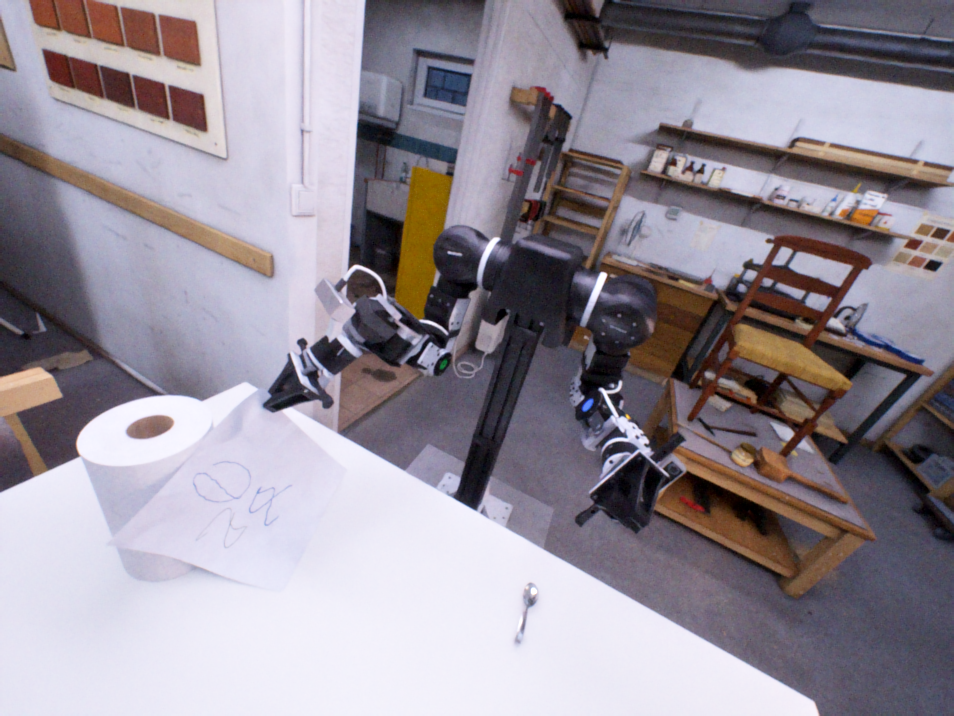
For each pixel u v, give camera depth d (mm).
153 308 1465
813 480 1558
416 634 515
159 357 1591
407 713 442
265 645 466
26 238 1767
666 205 3017
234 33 853
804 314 1739
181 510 456
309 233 1065
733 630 1367
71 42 1102
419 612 539
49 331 1900
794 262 2789
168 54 939
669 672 548
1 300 2025
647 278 2808
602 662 539
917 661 1433
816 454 1760
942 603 1722
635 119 2909
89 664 415
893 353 2391
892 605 1643
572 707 484
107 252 1470
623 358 638
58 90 1215
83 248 1548
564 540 1534
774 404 1812
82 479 592
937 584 1822
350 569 569
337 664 466
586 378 696
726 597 1480
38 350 1767
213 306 1277
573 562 1455
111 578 488
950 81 2189
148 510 412
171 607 477
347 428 1796
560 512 1658
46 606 449
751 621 1415
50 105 1285
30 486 564
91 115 1202
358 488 698
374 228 3840
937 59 2006
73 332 1885
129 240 1367
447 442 1880
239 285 1172
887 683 1330
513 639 538
